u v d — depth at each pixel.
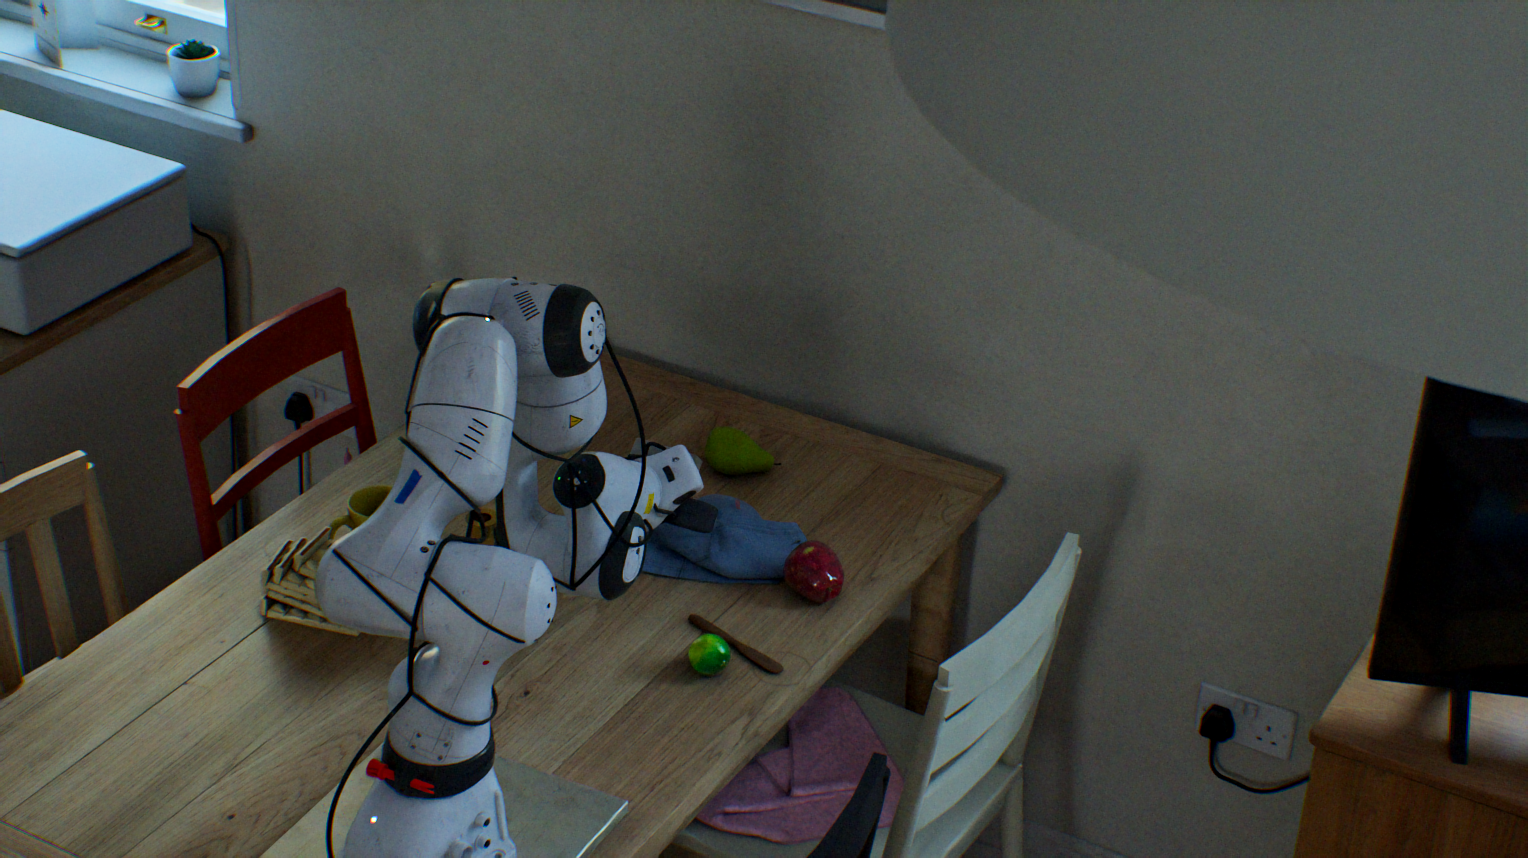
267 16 3.960
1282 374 3.323
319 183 4.059
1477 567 2.905
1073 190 0.585
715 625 3.214
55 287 3.857
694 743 3.005
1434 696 3.066
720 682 3.116
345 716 3.025
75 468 3.329
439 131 3.882
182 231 4.088
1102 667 3.681
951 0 0.624
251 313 4.270
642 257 3.786
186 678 3.079
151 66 4.274
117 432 4.088
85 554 4.104
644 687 3.101
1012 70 0.598
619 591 3.032
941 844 3.314
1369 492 3.333
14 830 2.815
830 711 3.541
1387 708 3.040
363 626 2.622
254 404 4.364
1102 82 0.569
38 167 4.015
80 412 3.992
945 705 3.001
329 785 2.908
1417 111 0.514
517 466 2.975
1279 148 0.537
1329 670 3.485
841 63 3.461
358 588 2.602
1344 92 0.522
